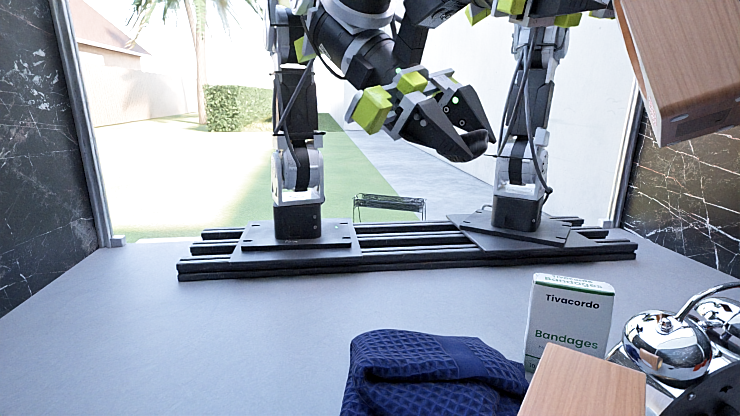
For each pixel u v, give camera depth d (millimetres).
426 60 7458
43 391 397
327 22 382
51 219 623
